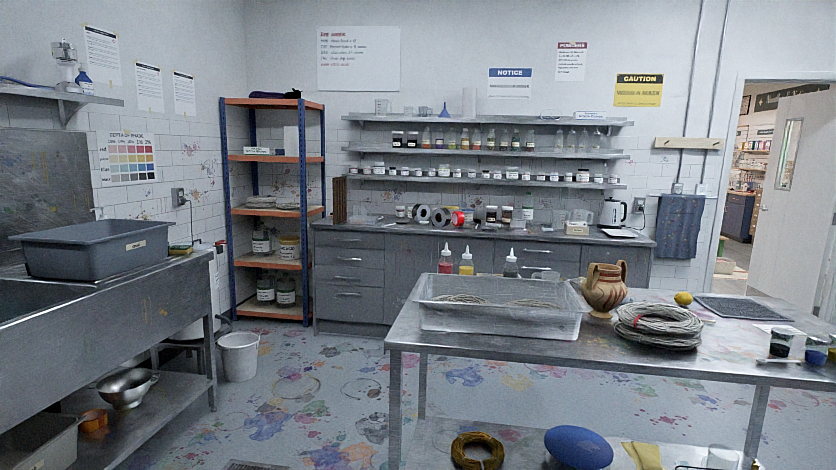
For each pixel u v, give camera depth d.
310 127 3.785
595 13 3.301
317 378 2.850
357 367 3.007
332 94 3.705
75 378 1.573
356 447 2.208
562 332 1.354
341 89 3.675
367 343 3.378
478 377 2.921
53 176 2.144
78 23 2.237
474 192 3.678
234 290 3.674
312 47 3.656
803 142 3.766
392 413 1.401
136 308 1.833
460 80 3.533
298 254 3.742
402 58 3.567
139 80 2.641
